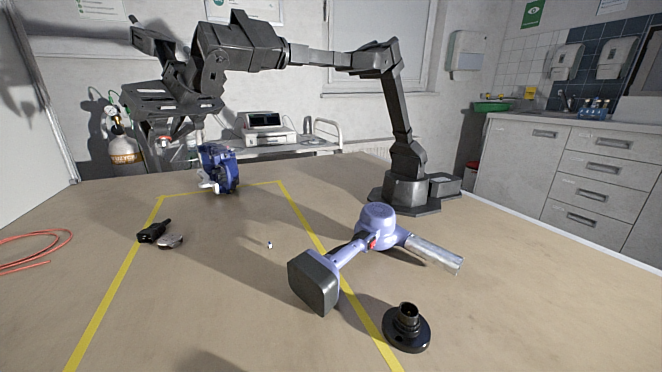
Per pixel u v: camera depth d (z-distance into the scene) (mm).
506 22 2248
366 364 299
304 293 371
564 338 328
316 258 375
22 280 438
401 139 646
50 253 510
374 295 399
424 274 443
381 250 510
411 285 418
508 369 292
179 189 836
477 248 513
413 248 458
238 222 623
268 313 368
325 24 1771
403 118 593
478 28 2157
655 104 1235
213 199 756
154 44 349
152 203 733
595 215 1461
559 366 295
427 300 388
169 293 406
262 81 1658
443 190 730
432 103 2243
